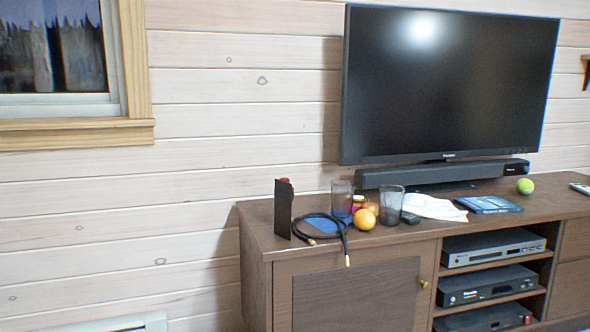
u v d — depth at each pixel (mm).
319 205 1395
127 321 1393
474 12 1426
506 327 1445
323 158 1525
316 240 1105
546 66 1592
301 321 1133
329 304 1149
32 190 1236
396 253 1183
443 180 1526
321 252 1082
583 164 1992
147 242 1392
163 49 1253
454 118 1513
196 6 1251
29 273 1294
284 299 1099
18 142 1179
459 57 1452
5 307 1297
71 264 1329
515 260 1364
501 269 1467
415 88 1427
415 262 1211
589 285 1524
